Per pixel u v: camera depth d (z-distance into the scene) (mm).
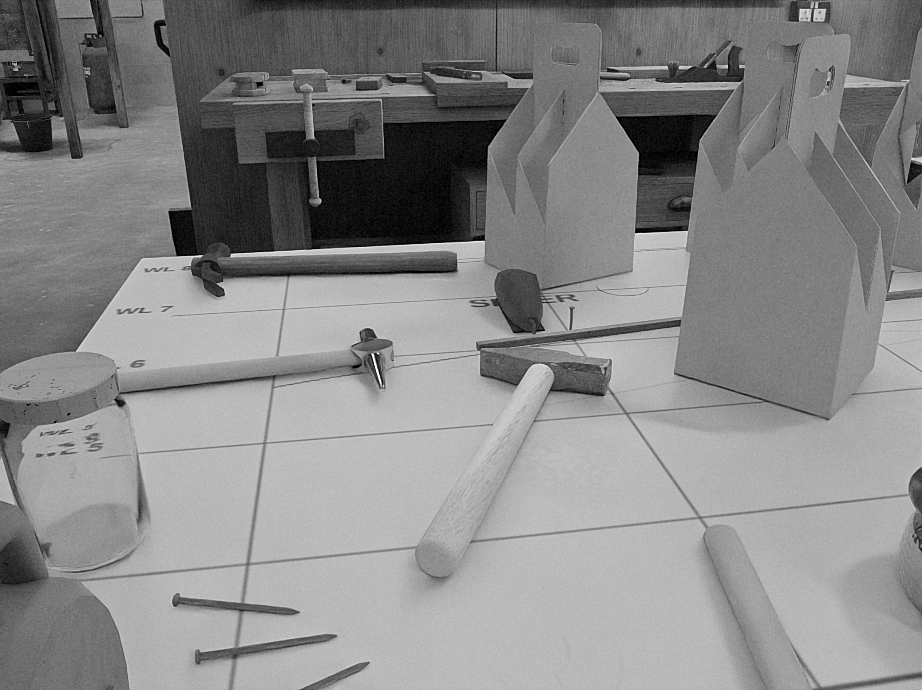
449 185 3183
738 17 3100
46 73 5751
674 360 776
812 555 505
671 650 433
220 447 631
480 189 2463
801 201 623
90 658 303
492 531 531
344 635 445
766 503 558
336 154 2230
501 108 2347
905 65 3282
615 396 707
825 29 925
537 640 441
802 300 647
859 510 549
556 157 902
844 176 659
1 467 604
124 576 490
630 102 2399
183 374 718
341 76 2900
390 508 555
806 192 619
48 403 446
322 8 2858
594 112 908
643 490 573
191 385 731
